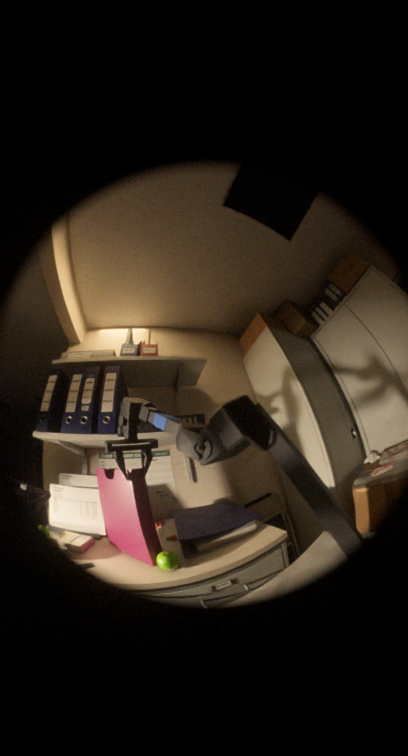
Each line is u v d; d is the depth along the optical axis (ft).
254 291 3.578
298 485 0.323
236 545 0.851
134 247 1.941
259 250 2.476
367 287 1.736
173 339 3.955
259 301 3.917
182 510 1.647
